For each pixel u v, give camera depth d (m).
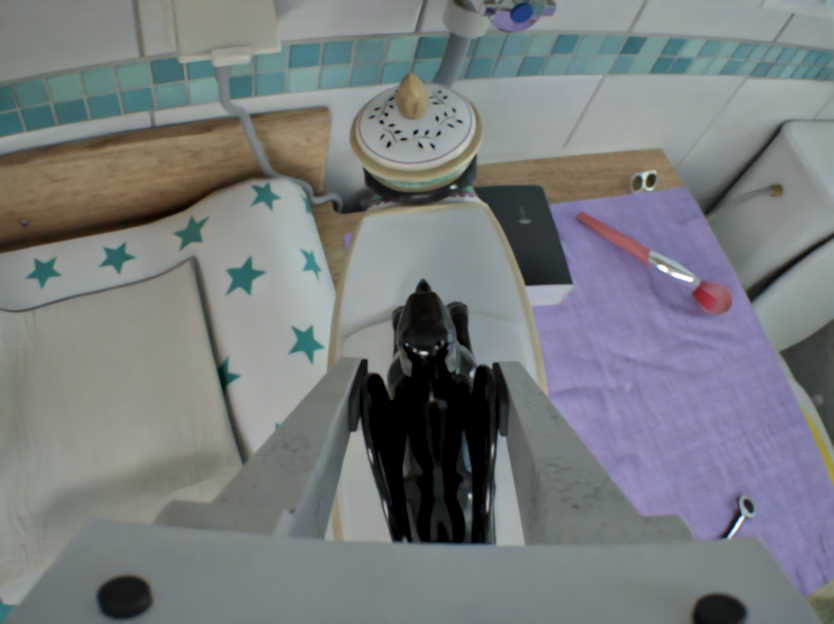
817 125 0.751
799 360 1.371
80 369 0.435
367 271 0.272
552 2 0.369
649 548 0.075
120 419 0.420
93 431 0.412
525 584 0.069
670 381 0.567
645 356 0.574
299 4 0.415
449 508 0.193
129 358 0.448
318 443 0.130
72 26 0.365
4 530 0.363
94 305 0.461
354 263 0.274
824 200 0.694
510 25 0.373
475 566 0.072
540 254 0.559
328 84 0.493
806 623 0.058
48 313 0.450
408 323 0.186
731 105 0.684
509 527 0.215
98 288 0.473
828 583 0.502
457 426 0.209
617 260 0.620
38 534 0.368
